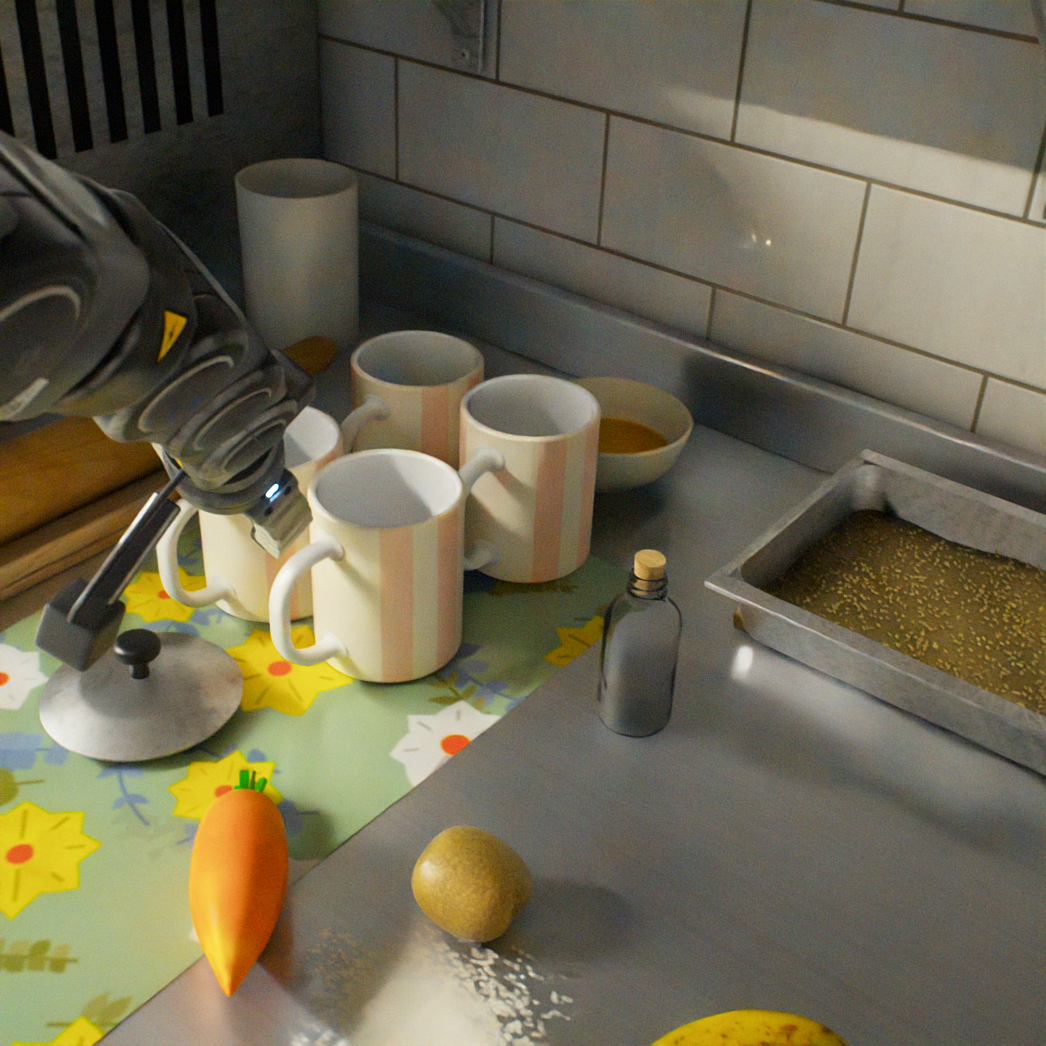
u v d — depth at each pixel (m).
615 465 0.876
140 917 0.605
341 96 1.119
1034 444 0.869
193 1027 0.560
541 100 0.997
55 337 0.270
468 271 1.085
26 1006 0.564
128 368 0.324
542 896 0.625
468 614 0.800
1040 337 0.838
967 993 0.590
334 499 0.752
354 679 0.747
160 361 0.339
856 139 0.860
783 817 0.674
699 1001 0.581
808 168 0.888
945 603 0.807
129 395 0.342
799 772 0.701
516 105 1.013
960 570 0.840
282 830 0.614
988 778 0.704
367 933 0.604
